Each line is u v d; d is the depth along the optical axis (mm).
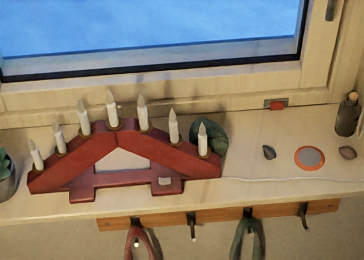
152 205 1172
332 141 1247
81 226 1340
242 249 1476
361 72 1232
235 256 1404
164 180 1180
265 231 1420
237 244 1357
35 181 1156
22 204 1179
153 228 1370
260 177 1202
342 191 1180
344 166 1212
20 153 1247
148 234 1388
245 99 1272
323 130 1264
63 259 1445
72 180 1192
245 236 1430
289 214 1339
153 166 1204
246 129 1269
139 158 1234
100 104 1266
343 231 1449
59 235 1362
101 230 1328
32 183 1160
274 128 1269
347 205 1362
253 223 1308
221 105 1280
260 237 1439
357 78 1250
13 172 1152
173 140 1107
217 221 1337
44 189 1177
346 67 1223
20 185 1204
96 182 1188
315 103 1299
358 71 1234
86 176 1196
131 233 1301
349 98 1187
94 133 1069
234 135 1261
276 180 1197
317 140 1250
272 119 1283
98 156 1113
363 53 1197
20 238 1359
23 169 1225
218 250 1470
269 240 1453
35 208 1173
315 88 1278
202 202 1173
